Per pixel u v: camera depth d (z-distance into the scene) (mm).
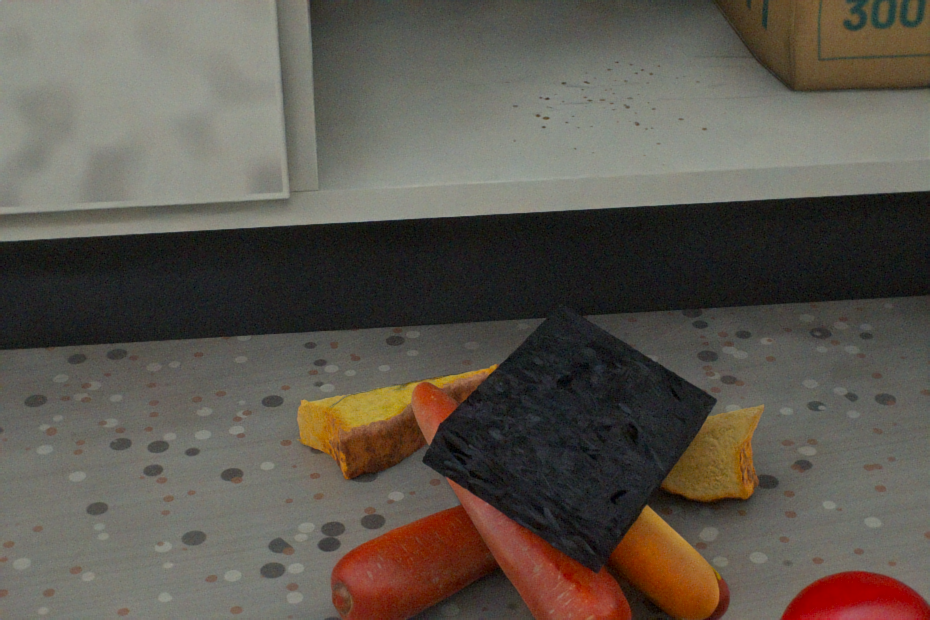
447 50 1078
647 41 1086
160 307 1006
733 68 1048
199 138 874
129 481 900
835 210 1015
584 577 765
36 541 859
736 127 977
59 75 850
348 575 779
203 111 867
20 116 859
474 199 927
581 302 1031
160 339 1016
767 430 933
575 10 1133
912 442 922
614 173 929
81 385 978
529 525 747
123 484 898
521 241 1006
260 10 843
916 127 974
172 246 986
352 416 898
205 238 986
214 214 917
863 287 1044
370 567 779
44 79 850
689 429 815
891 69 1012
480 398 774
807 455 913
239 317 1014
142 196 887
